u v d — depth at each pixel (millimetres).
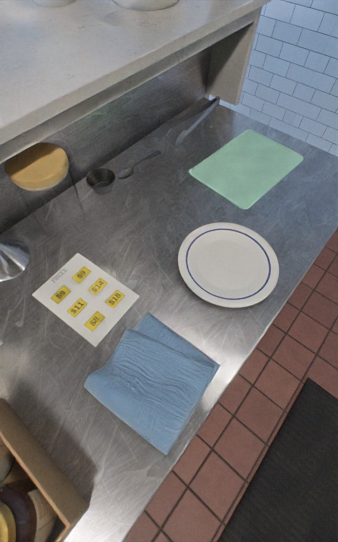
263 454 1118
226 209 592
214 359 430
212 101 788
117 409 370
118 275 505
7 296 482
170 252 533
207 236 536
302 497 1042
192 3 553
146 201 601
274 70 1657
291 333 1378
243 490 1058
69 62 421
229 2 558
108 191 603
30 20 501
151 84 649
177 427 363
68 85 386
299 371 1285
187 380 404
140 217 577
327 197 613
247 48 688
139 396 378
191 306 476
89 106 431
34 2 539
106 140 641
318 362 1307
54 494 288
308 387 1241
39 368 421
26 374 416
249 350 438
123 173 641
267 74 1696
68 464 360
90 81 393
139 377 404
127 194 611
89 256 526
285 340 1359
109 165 660
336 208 596
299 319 1416
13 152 380
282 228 566
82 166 630
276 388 1246
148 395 381
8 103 361
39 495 296
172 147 698
